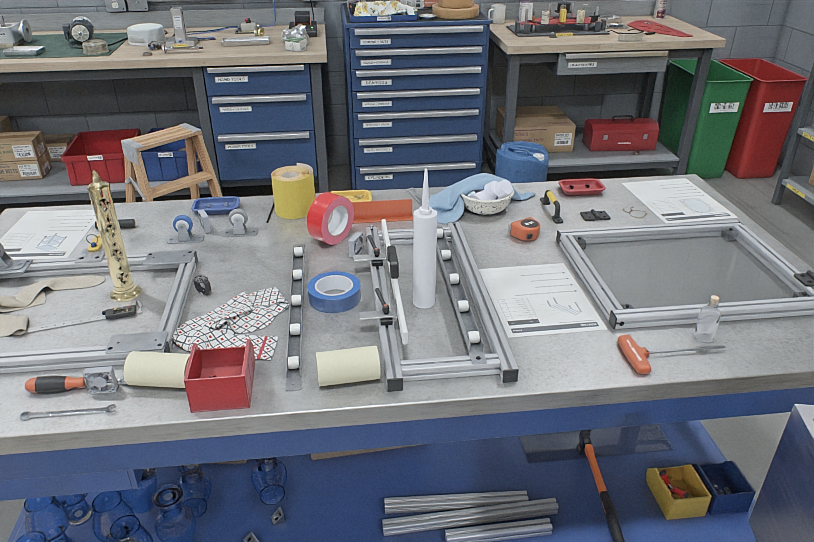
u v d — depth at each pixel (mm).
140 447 1266
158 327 1383
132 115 4087
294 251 1670
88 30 3415
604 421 1373
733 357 1339
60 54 3269
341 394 1248
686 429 2025
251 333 1413
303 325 1437
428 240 1403
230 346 1367
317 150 3577
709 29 4225
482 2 3985
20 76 3227
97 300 1522
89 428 1175
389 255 1453
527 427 1357
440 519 1712
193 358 1229
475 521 1728
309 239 1769
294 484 1849
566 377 1288
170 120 4129
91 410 1207
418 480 1859
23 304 1495
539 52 3450
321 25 3867
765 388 1313
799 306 1447
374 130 3666
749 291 1547
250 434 1281
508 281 1586
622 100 4400
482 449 1958
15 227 1832
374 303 1508
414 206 1939
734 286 1565
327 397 1241
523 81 4259
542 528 1689
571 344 1377
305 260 1674
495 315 1415
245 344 1366
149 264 1596
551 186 2058
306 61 3291
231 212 1763
